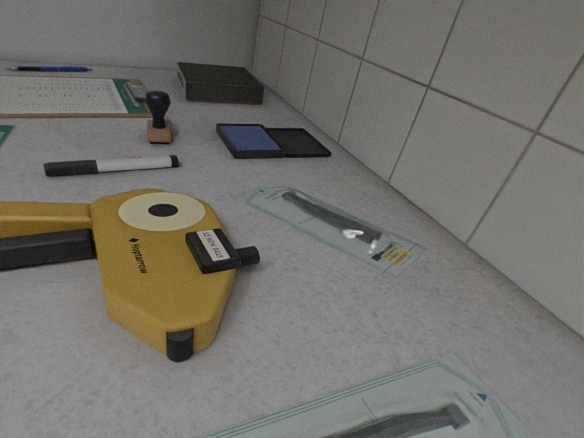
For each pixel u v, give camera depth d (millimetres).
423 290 355
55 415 220
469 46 401
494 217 394
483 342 311
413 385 266
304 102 748
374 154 563
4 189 404
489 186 396
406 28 481
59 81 720
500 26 367
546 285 353
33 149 488
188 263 291
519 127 361
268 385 253
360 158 595
